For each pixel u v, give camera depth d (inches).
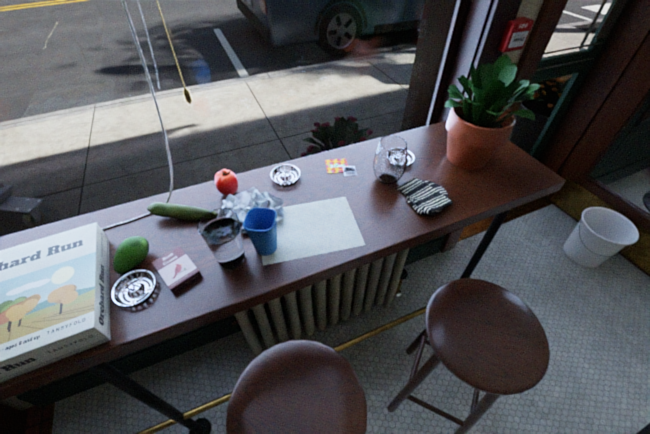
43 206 85.50
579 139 76.25
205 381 55.63
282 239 29.41
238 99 126.99
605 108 69.22
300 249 28.62
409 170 36.39
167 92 131.30
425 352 59.18
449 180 35.20
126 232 29.95
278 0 140.46
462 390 54.69
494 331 34.88
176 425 51.00
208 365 57.49
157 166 97.35
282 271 27.03
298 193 33.70
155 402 36.32
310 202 32.77
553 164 84.22
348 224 30.69
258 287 25.97
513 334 34.59
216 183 31.69
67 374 22.40
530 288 68.43
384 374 56.54
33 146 105.01
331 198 33.18
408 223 30.81
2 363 19.65
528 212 83.86
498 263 72.93
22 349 19.98
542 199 87.30
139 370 56.78
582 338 60.81
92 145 105.22
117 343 22.75
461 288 38.46
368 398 53.89
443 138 40.90
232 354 58.87
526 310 36.44
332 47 164.21
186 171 95.70
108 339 22.70
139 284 25.49
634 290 67.96
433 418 51.81
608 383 55.20
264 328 48.81
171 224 30.66
